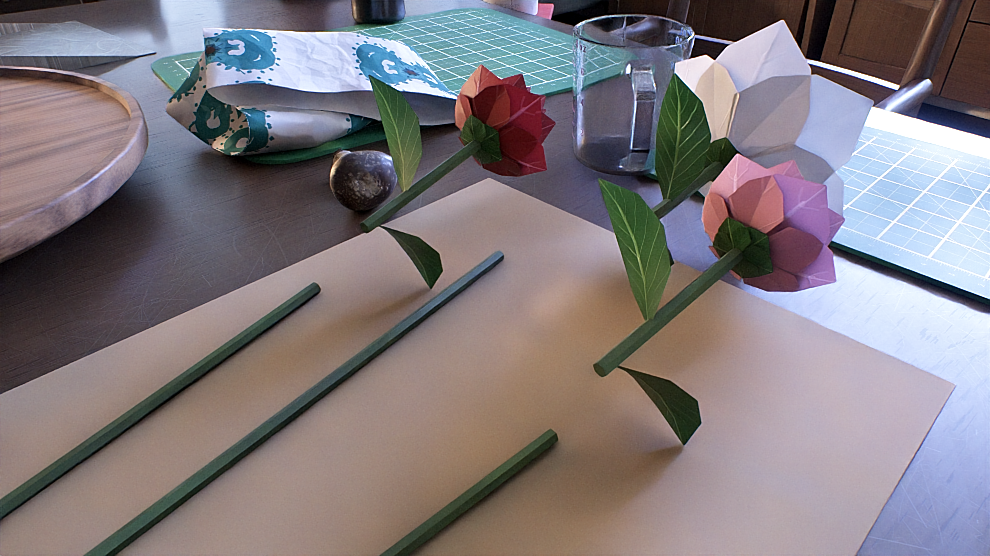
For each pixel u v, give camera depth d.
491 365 0.274
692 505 0.220
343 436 0.242
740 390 0.264
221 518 0.214
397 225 0.366
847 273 0.335
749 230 0.237
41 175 0.344
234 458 0.230
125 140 0.369
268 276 0.325
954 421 0.253
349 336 0.288
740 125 0.298
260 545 0.206
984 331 0.298
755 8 2.663
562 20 3.716
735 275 0.262
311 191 0.400
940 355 0.284
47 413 0.250
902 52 2.296
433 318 0.299
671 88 0.279
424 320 0.298
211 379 0.266
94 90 0.448
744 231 0.238
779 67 0.288
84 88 0.451
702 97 0.312
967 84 2.184
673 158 0.287
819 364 0.277
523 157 0.316
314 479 0.227
